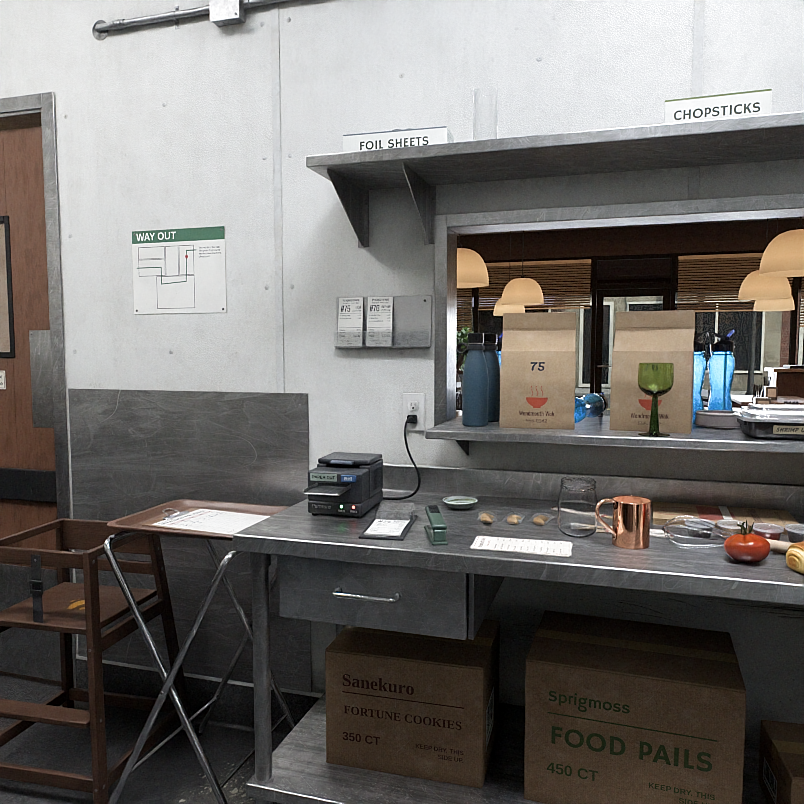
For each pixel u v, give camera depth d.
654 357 1.796
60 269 2.457
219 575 1.730
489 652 1.739
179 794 2.022
